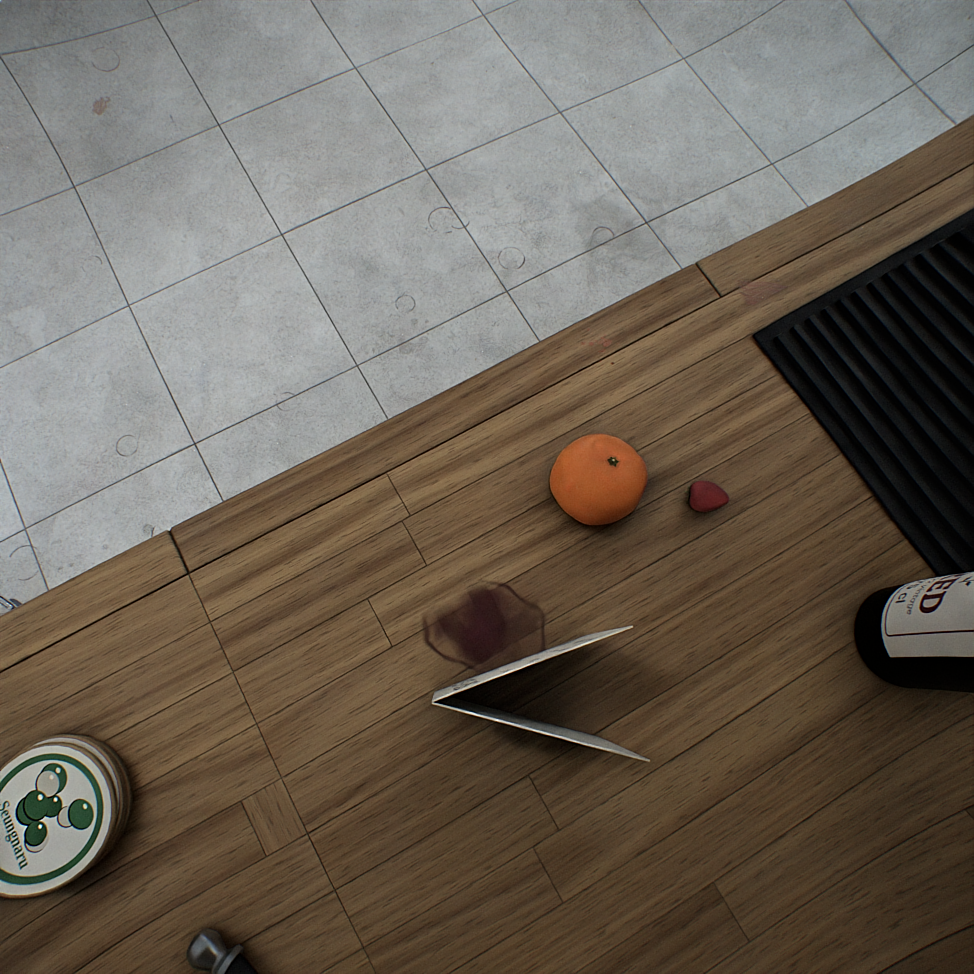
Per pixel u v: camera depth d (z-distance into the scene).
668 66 1.765
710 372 0.496
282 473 0.472
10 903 0.396
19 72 1.733
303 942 0.390
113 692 0.430
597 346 0.501
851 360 0.495
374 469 0.473
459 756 0.420
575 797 0.414
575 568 0.454
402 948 0.390
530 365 0.497
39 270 1.578
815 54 1.768
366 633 0.441
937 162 0.548
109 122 1.703
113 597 0.447
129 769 0.417
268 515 0.463
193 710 0.427
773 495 0.469
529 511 0.465
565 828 0.409
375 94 1.731
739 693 0.432
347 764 0.418
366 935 0.391
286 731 0.424
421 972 0.386
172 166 1.664
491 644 0.439
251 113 1.712
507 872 0.402
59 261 1.585
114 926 0.392
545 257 1.592
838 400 0.486
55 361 1.511
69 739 0.405
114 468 1.439
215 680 0.432
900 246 0.528
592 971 0.386
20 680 0.431
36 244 1.599
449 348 1.524
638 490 0.428
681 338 0.503
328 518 0.463
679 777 0.417
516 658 0.437
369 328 1.538
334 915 0.394
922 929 0.396
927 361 0.495
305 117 1.708
